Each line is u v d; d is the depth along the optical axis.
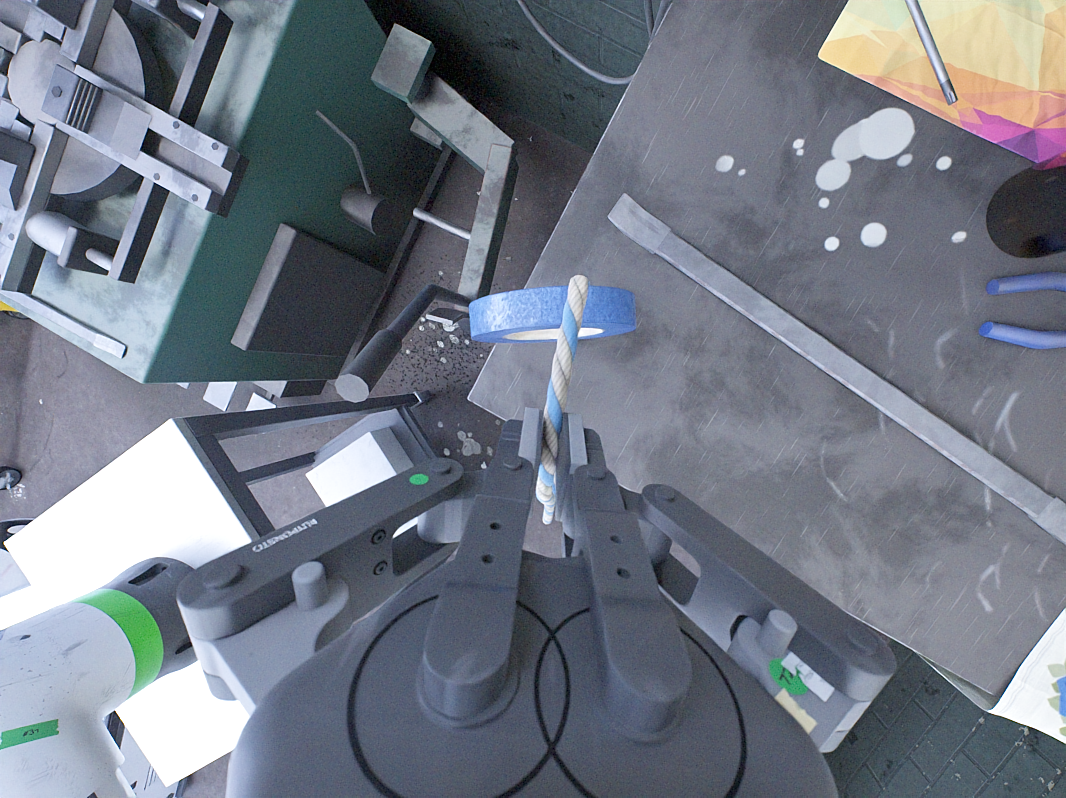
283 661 0.067
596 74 0.781
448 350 1.329
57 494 1.539
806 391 0.375
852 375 0.361
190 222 0.724
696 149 0.367
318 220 0.941
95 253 0.685
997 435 0.361
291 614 0.075
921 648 0.384
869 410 0.371
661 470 0.395
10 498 1.564
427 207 1.269
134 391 1.466
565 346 0.141
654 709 0.056
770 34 0.352
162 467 0.548
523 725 0.058
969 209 0.348
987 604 0.374
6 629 0.418
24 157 0.642
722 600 0.093
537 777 0.053
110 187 0.680
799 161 0.359
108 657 0.443
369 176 1.015
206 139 0.618
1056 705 0.371
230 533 0.545
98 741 0.414
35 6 0.584
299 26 0.698
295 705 0.056
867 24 0.343
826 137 0.355
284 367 1.084
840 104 0.351
